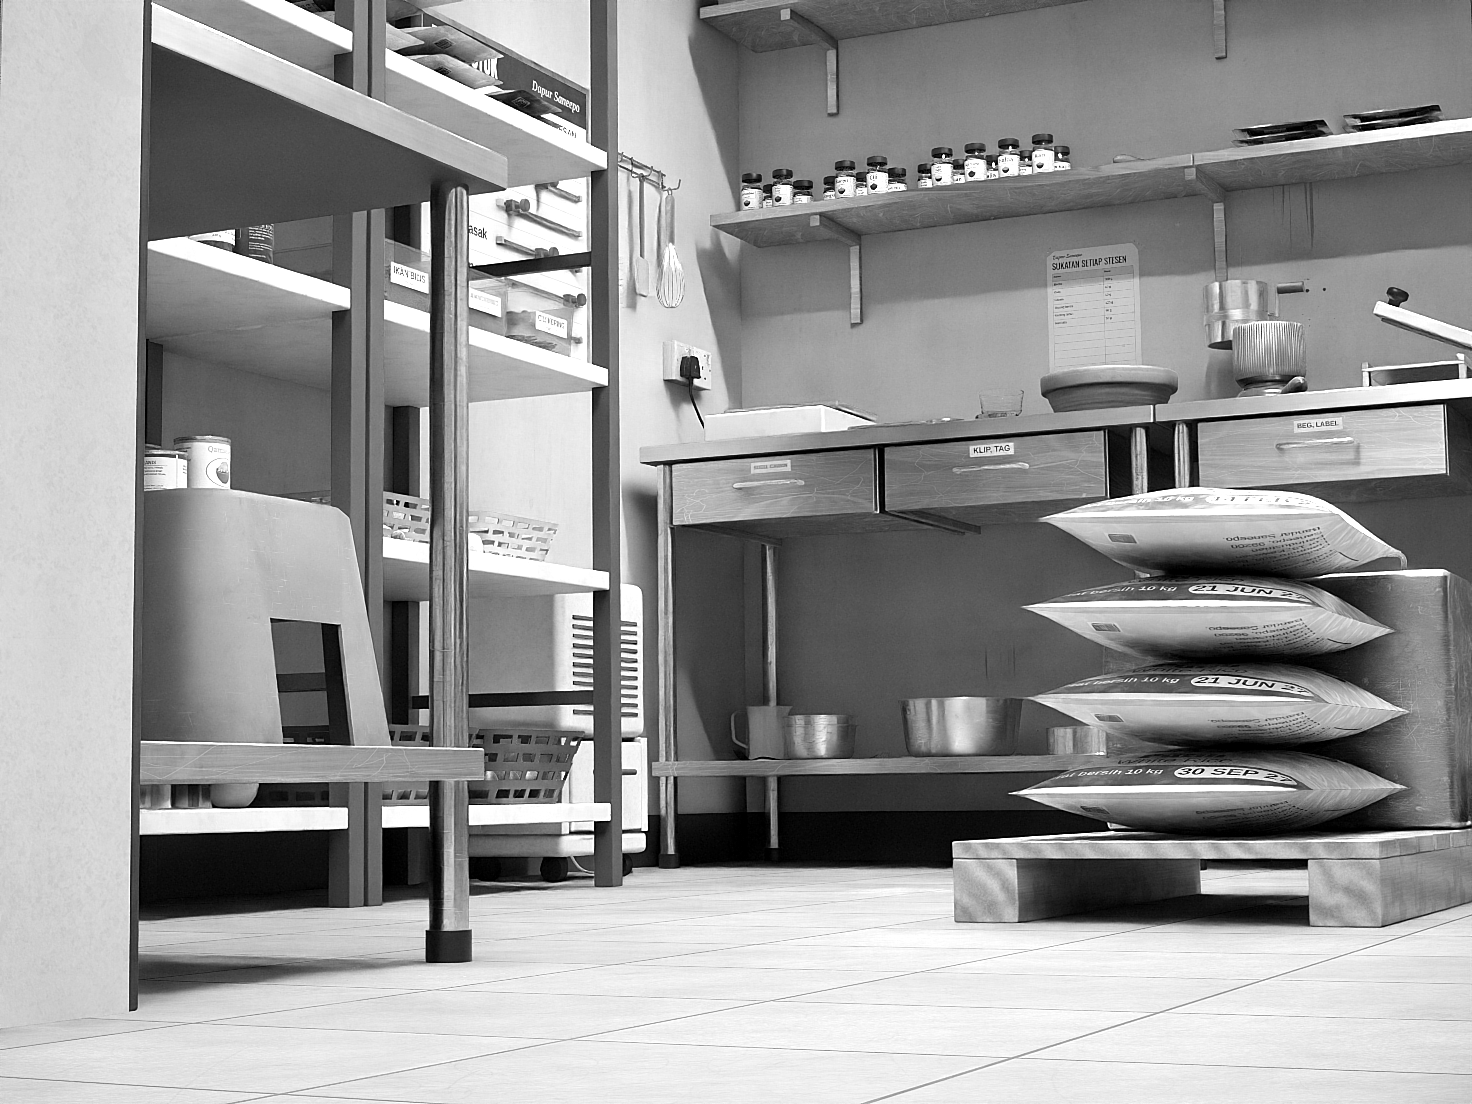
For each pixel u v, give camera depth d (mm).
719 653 5439
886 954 2290
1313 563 2901
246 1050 1478
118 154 1788
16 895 1650
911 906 3229
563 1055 1435
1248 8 5153
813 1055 1421
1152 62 5240
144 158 1815
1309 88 5079
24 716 1667
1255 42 5140
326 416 4130
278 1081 1315
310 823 3282
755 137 5660
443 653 2266
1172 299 5175
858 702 5421
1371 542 3003
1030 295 5320
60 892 1690
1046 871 2890
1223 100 5161
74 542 1723
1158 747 3308
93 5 1771
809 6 5334
